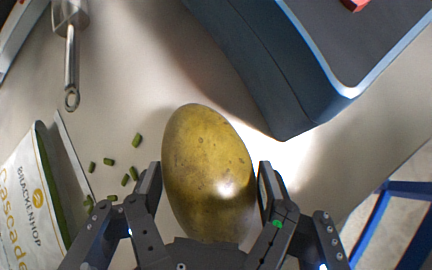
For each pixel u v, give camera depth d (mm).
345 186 84
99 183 237
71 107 206
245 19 79
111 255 121
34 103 306
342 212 86
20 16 274
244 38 93
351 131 77
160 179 146
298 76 59
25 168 264
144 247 82
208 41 154
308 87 55
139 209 109
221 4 94
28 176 261
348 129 79
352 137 77
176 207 130
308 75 51
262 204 95
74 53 211
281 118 96
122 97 214
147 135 199
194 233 123
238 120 145
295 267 620
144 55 195
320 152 99
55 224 235
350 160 80
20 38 307
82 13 213
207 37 155
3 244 306
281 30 56
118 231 122
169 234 189
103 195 234
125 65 209
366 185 69
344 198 84
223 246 74
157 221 196
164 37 180
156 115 192
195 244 81
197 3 128
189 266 74
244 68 118
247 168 101
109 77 223
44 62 290
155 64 189
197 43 161
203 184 107
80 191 254
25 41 322
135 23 198
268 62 80
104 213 117
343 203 85
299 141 112
